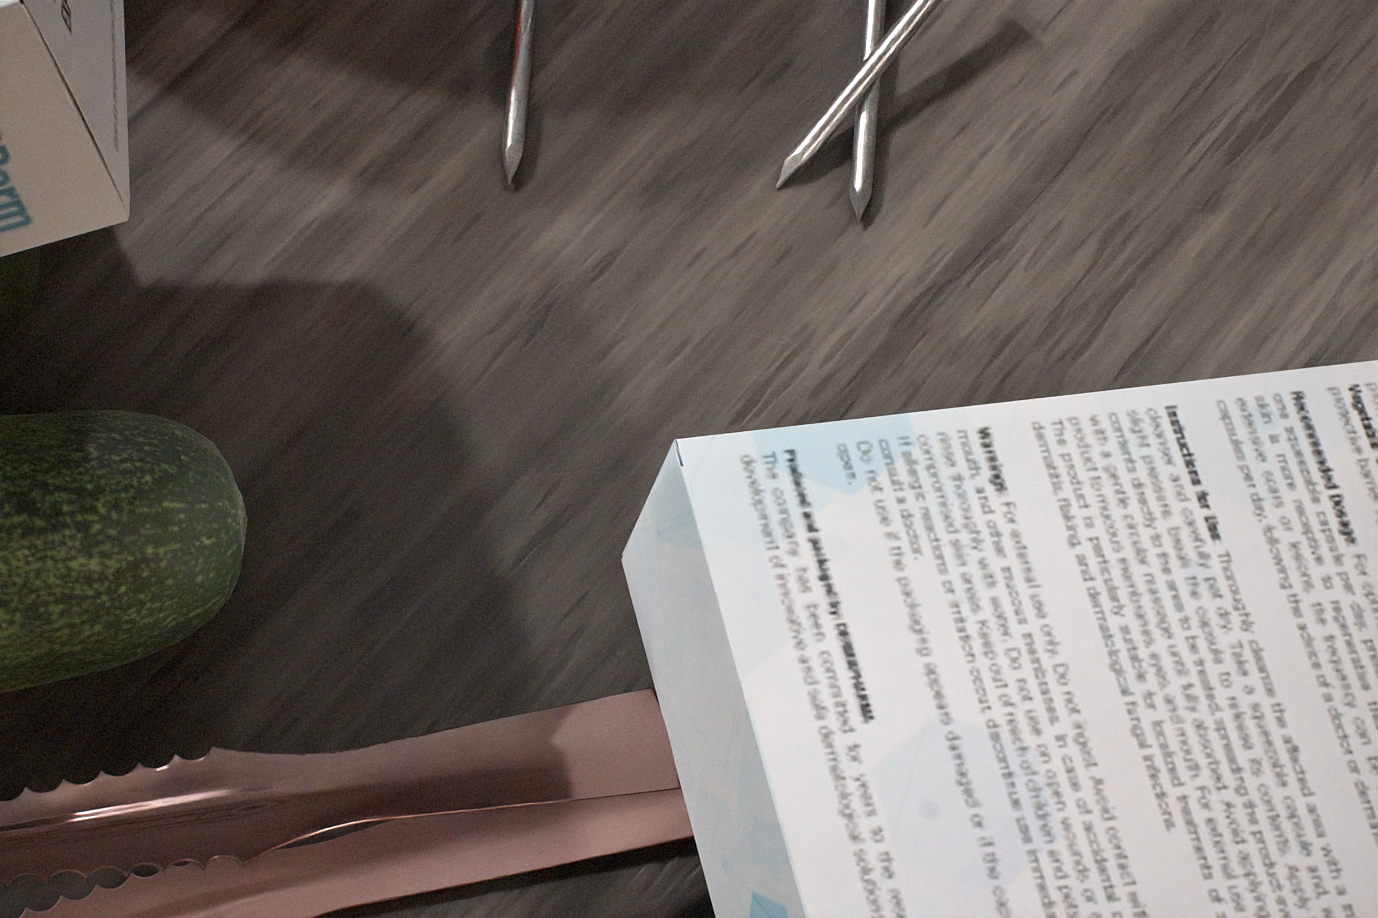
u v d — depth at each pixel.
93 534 0.432
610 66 0.515
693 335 0.493
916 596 0.415
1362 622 0.428
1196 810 0.409
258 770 0.418
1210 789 0.411
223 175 0.502
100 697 0.461
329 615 0.469
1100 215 0.507
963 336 0.496
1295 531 0.432
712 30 0.519
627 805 0.456
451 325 0.492
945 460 0.426
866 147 0.506
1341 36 0.525
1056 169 0.510
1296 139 0.516
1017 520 0.424
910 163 0.509
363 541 0.474
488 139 0.507
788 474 0.420
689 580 0.420
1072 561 0.423
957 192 0.507
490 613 0.470
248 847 0.412
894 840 0.398
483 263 0.497
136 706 0.461
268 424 0.482
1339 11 0.527
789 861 0.394
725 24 0.520
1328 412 0.443
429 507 0.477
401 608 0.470
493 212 0.501
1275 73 0.521
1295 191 0.511
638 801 0.456
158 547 0.436
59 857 0.404
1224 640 0.422
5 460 0.434
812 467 0.422
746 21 0.520
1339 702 0.421
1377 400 0.446
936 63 0.518
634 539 0.442
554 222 0.501
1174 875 0.404
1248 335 0.498
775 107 0.513
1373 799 0.415
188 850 0.409
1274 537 0.431
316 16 0.516
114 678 0.462
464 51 0.515
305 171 0.503
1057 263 0.503
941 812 0.401
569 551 0.475
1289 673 0.421
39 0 0.383
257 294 0.492
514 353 0.490
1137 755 0.411
